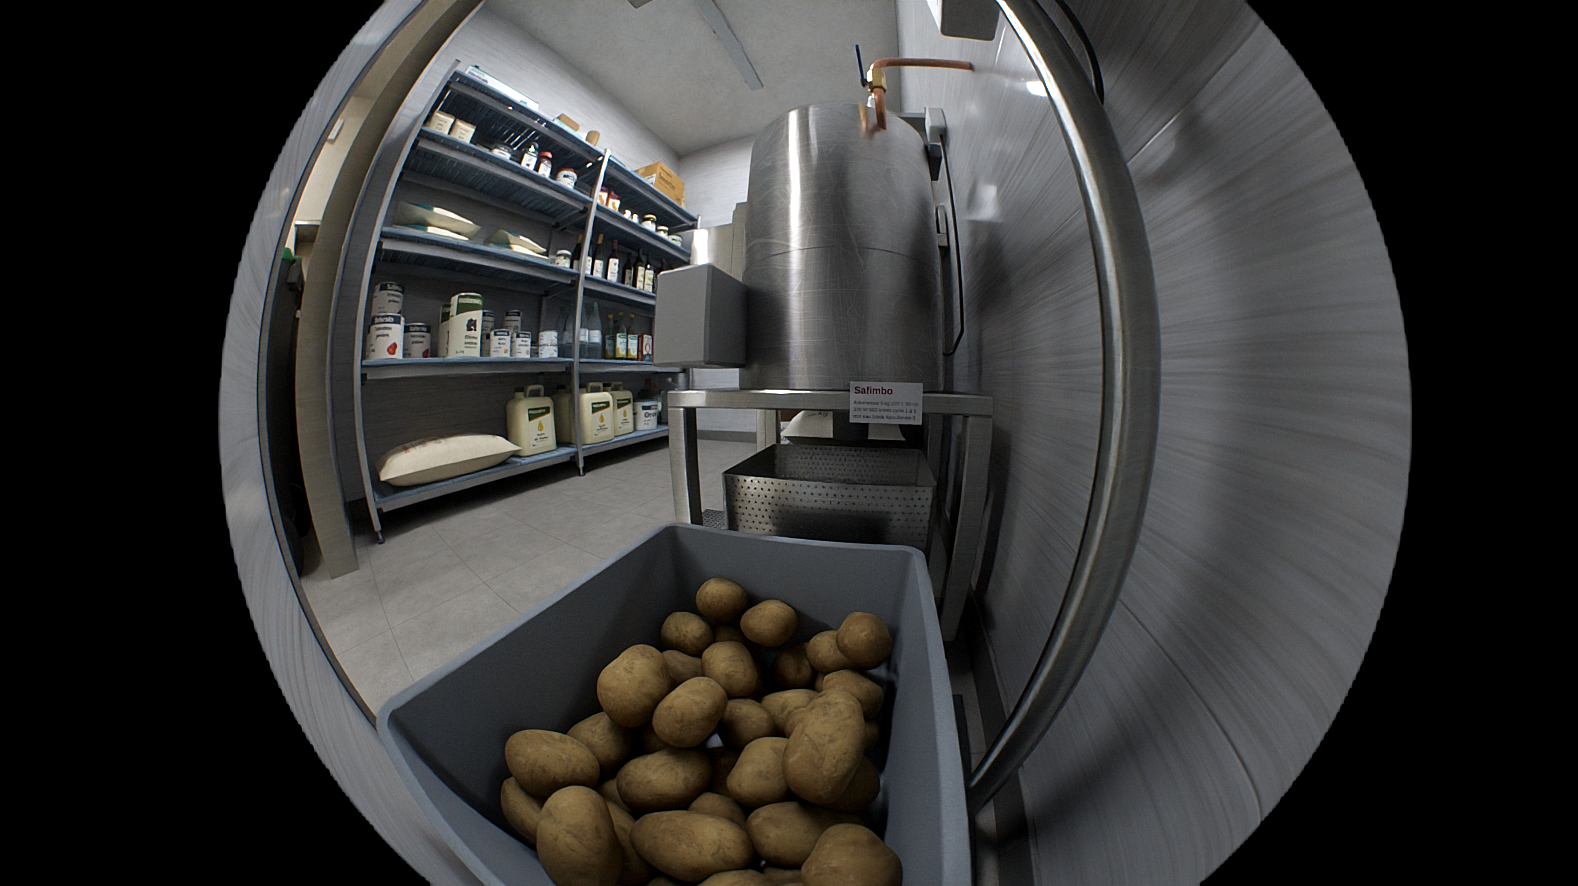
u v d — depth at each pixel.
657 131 1.926
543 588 0.531
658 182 1.719
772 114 1.933
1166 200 0.091
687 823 0.092
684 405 0.479
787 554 0.363
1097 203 0.094
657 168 1.673
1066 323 0.259
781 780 0.146
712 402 0.468
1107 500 0.107
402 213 0.363
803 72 1.468
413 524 0.542
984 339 0.570
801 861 0.080
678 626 0.304
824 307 0.457
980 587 0.489
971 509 0.406
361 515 0.380
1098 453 0.118
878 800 0.158
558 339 1.443
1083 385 0.234
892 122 0.431
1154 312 0.087
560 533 0.804
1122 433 0.102
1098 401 0.209
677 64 1.236
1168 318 0.117
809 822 0.108
